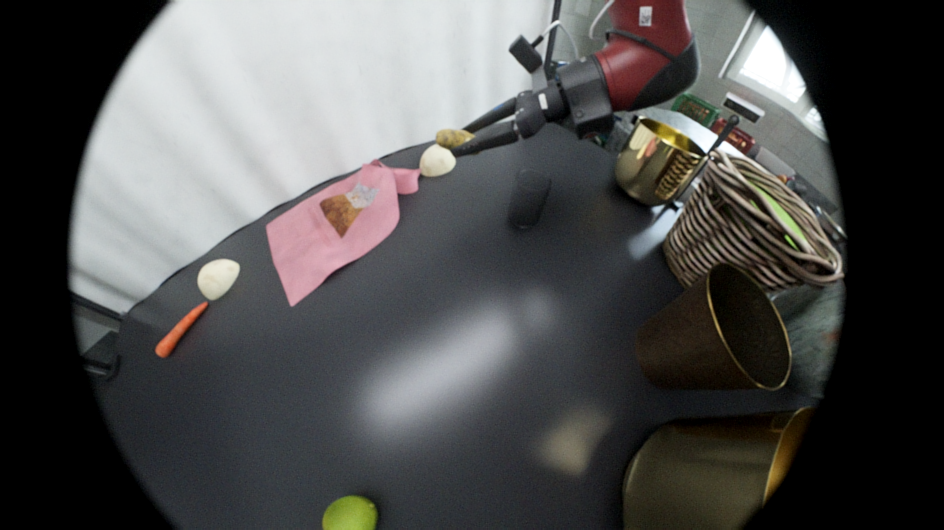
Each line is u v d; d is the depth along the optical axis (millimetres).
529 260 371
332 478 192
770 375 114
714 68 819
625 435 209
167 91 176
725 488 62
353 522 136
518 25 453
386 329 309
